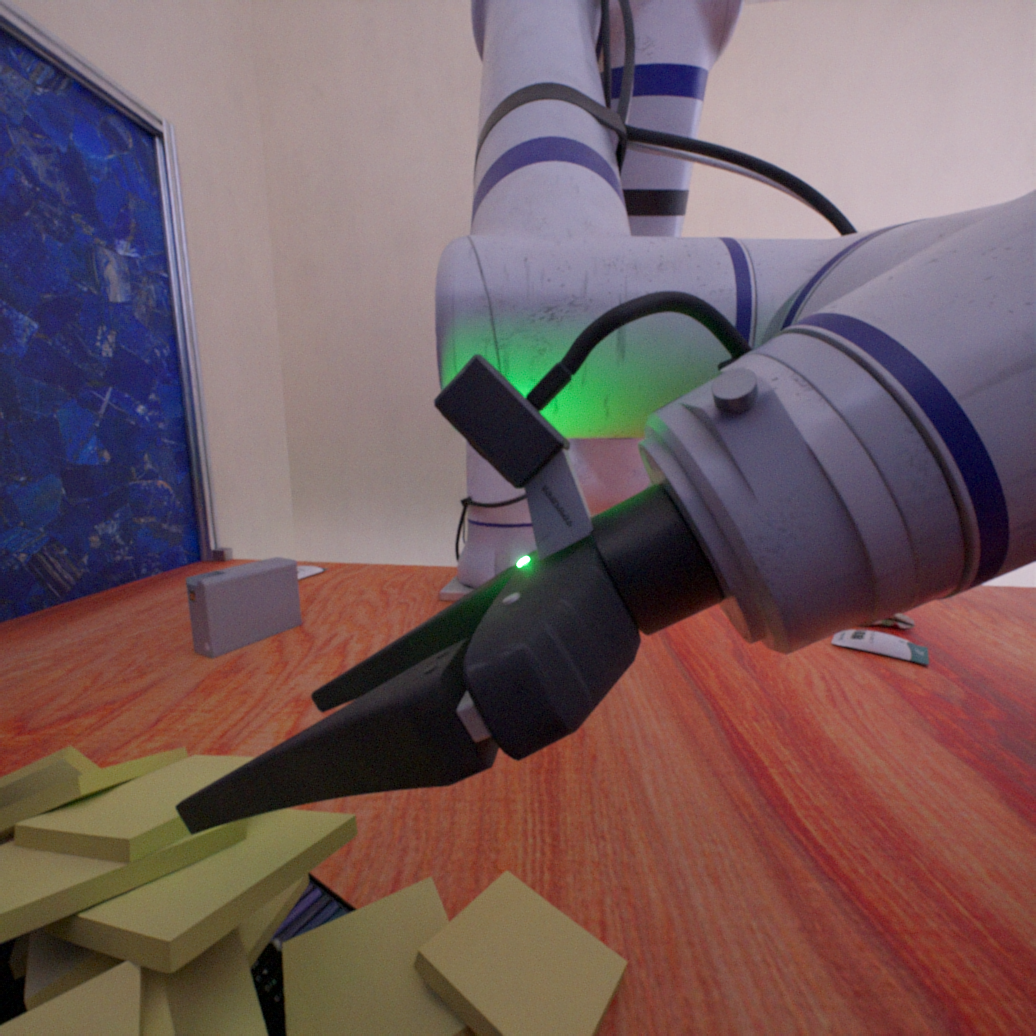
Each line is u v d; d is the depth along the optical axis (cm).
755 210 176.5
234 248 123.7
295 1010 21.0
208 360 116.2
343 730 13.4
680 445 14.0
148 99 99.1
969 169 165.8
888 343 12.3
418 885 26.8
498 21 38.3
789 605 13.0
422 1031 20.2
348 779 13.9
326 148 131.3
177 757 27.6
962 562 12.5
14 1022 13.6
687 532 15.2
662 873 30.3
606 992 22.4
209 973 17.5
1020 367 11.1
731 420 12.9
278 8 127.0
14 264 72.7
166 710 48.6
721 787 37.8
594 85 32.9
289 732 44.9
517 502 80.6
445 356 21.7
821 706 49.4
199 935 15.0
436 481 142.7
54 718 47.2
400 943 23.7
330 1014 20.8
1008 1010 23.0
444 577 96.1
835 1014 22.8
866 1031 22.2
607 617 13.6
